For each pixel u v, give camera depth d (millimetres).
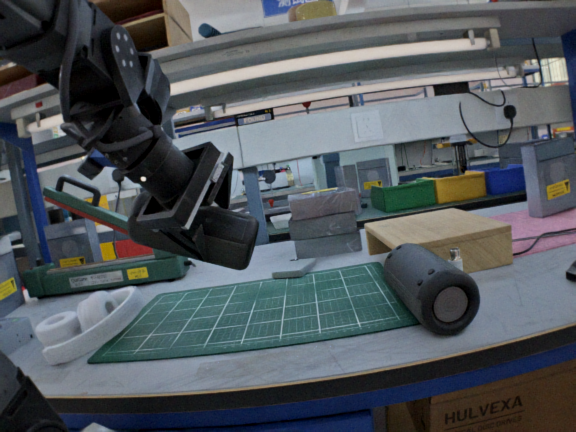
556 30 910
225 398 370
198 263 1001
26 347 539
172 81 995
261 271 815
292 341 450
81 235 965
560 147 795
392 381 361
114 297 592
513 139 3530
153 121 387
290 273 717
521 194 1169
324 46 826
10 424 142
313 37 800
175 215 365
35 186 1071
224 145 1080
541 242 629
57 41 225
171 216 363
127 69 299
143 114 374
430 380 387
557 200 805
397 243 576
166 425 408
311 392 366
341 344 426
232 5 4917
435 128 1052
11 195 1126
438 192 1237
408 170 3148
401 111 1049
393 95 11268
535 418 775
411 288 413
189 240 421
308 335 459
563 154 800
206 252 473
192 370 417
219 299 659
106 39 274
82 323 511
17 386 151
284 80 1280
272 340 462
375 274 651
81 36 244
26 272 847
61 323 498
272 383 368
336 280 657
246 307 597
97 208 848
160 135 350
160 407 375
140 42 902
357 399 393
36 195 1073
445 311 387
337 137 1067
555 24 854
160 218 375
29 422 150
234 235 468
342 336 440
